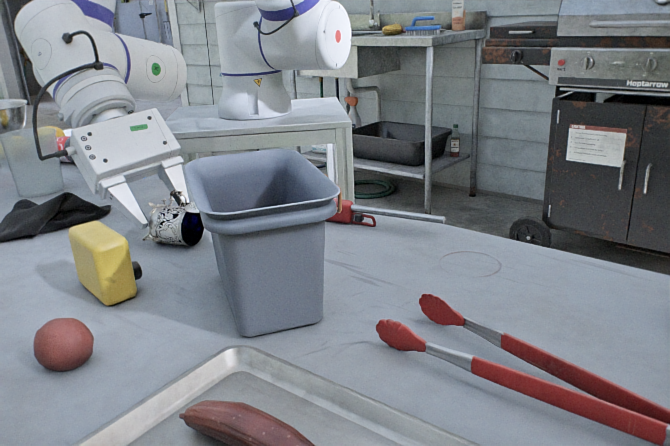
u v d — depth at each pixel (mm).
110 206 951
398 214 791
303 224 521
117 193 763
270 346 546
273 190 694
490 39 2304
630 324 552
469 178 3215
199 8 4249
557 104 2194
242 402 424
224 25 1410
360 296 630
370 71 2955
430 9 3056
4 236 828
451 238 768
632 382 471
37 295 669
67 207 893
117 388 496
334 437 426
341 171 1430
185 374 480
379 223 832
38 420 462
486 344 532
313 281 551
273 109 1467
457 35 2663
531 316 574
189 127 1407
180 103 6823
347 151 1413
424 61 3177
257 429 394
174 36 4541
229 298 593
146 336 573
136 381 504
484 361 469
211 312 612
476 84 2944
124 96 807
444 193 3241
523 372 490
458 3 2767
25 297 666
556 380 478
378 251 740
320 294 562
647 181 2017
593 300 598
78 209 908
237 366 511
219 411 415
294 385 480
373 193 3241
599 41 2025
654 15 1885
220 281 681
